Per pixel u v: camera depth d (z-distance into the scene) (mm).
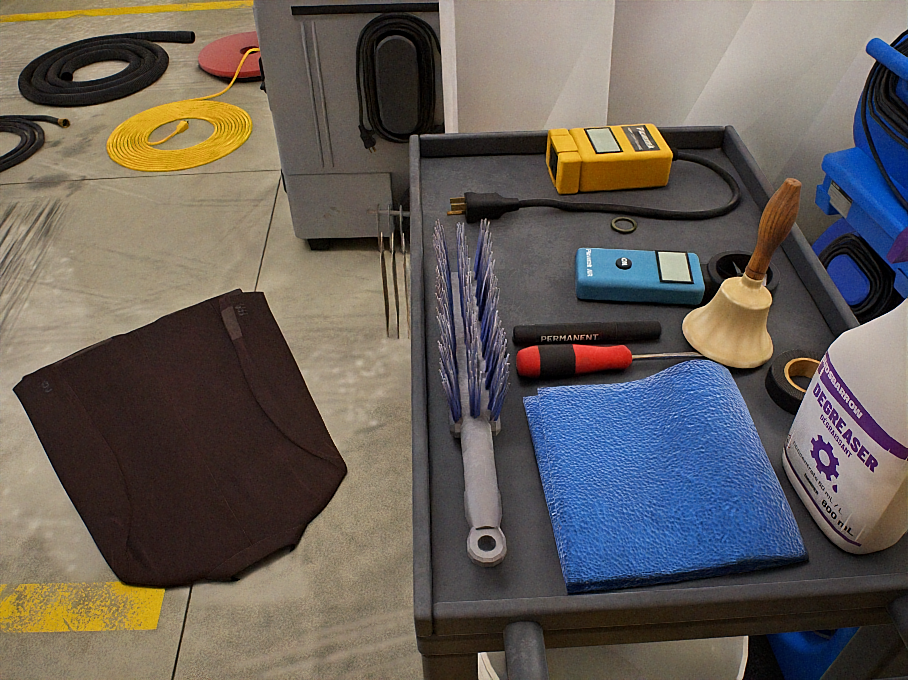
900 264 1349
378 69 1777
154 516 1537
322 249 2204
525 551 544
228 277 2125
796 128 1936
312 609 1406
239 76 3000
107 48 3241
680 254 748
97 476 1600
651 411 610
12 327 1988
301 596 1425
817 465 534
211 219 2333
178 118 2807
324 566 1471
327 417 1747
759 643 1195
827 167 1489
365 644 1356
